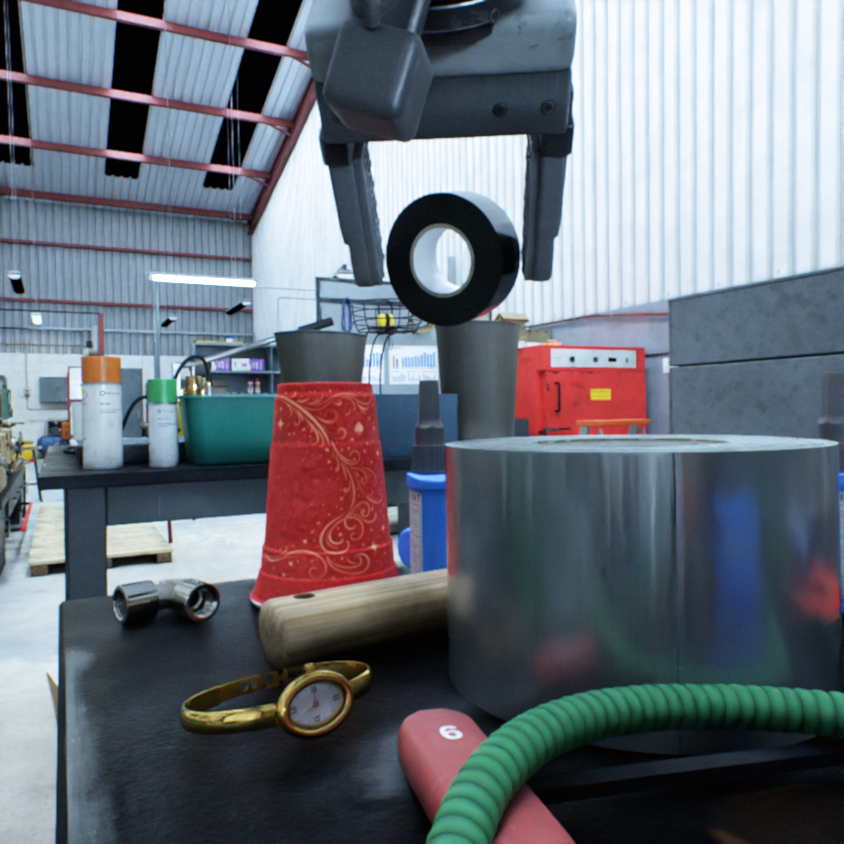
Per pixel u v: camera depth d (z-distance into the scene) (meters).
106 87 13.739
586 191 7.049
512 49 0.214
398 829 0.172
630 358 6.156
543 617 0.217
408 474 0.366
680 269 6.056
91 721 0.237
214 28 12.660
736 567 0.205
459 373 1.714
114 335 17.817
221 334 18.777
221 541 5.683
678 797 0.185
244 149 16.059
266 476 1.346
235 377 9.093
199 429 1.367
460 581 0.247
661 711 0.187
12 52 12.736
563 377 5.855
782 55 5.164
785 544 0.209
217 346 8.876
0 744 2.261
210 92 14.234
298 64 13.779
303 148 15.039
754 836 0.169
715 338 0.476
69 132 14.909
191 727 0.214
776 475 0.208
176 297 18.404
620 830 0.171
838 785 0.191
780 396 0.436
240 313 19.084
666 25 6.116
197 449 1.373
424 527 0.352
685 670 0.204
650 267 6.307
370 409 0.376
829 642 0.221
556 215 0.266
